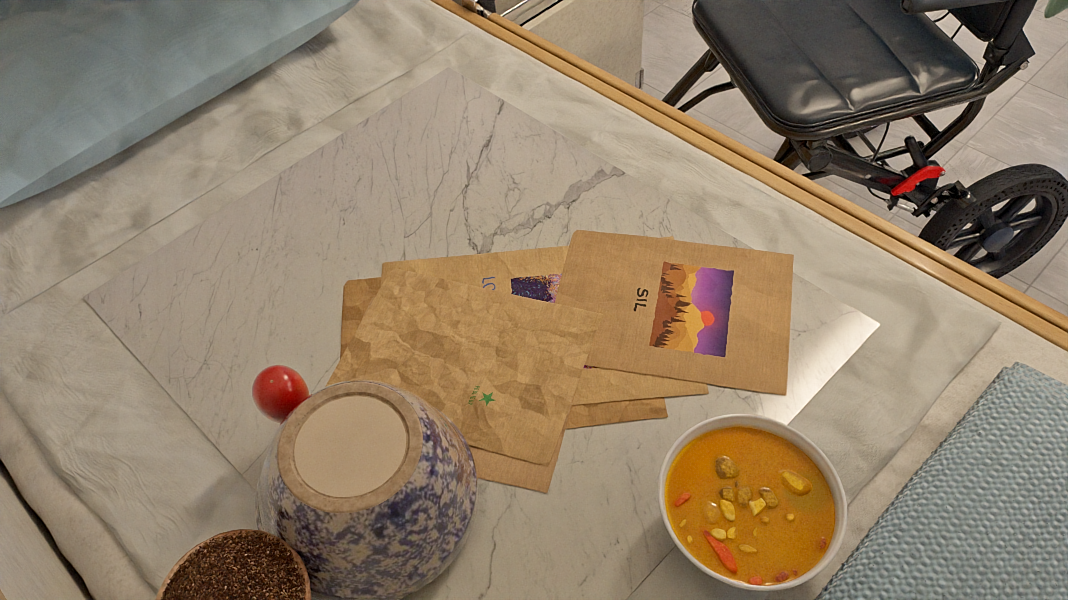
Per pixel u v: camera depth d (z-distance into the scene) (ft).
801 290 3.208
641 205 3.531
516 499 2.759
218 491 2.851
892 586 2.463
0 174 3.462
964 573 2.465
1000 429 2.745
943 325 3.077
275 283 3.393
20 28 3.740
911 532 2.563
